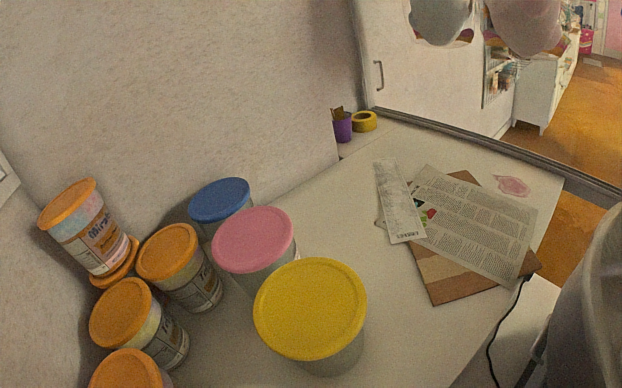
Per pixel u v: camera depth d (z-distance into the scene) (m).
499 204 0.455
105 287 0.325
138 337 0.263
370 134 0.801
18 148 0.263
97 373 0.201
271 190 0.622
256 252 0.326
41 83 0.258
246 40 0.445
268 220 0.372
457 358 0.272
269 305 0.261
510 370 0.473
